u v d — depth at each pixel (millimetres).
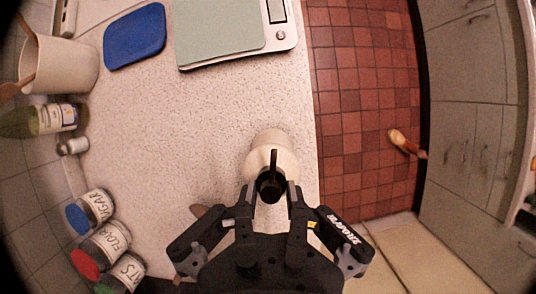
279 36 263
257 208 351
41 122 174
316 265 90
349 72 1157
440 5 723
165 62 289
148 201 345
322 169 1291
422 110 1219
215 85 302
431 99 1038
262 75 301
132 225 360
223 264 88
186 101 306
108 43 264
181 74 295
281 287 77
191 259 94
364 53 1130
